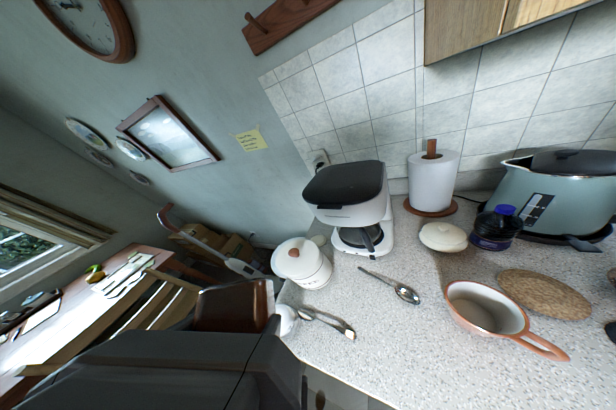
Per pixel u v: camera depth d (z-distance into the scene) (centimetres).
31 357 67.2
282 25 36.3
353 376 26.1
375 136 49.7
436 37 26.8
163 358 7.4
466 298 29.2
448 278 33.8
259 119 57.8
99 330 59.1
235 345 8.3
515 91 34.1
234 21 39.3
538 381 20.8
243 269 110.0
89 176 133.4
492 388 21.4
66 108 87.0
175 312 93.8
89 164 134.3
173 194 136.0
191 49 46.9
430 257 38.6
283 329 30.9
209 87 54.1
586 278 27.5
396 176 58.4
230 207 122.4
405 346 27.2
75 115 89.6
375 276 38.2
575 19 26.2
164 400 5.7
